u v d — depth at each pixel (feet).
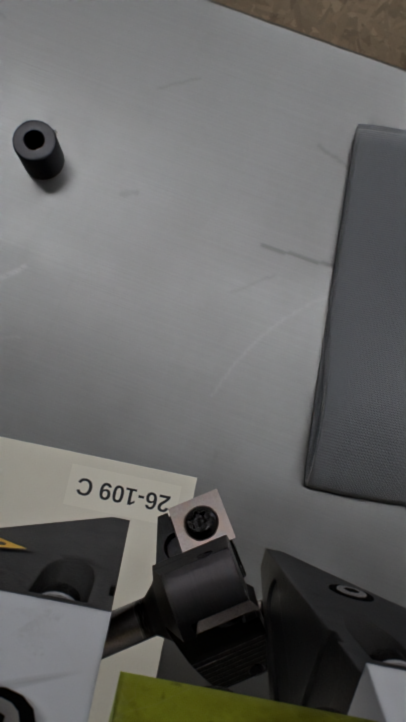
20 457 0.911
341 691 0.264
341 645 0.276
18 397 0.929
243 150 0.997
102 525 0.416
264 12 4.206
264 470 0.928
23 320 0.945
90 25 1.017
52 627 0.226
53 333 0.944
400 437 0.883
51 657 0.213
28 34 1.010
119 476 0.912
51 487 0.907
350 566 0.914
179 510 0.459
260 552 0.912
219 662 0.406
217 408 0.938
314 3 4.230
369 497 0.909
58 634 0.223
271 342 0.956
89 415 0.929
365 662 0.261
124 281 0.960
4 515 0.899
